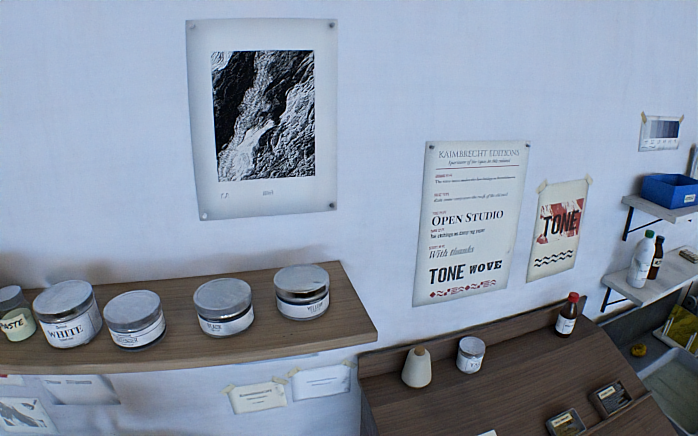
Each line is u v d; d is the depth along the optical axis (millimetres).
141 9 548
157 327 517
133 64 574
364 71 687
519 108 803
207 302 538
